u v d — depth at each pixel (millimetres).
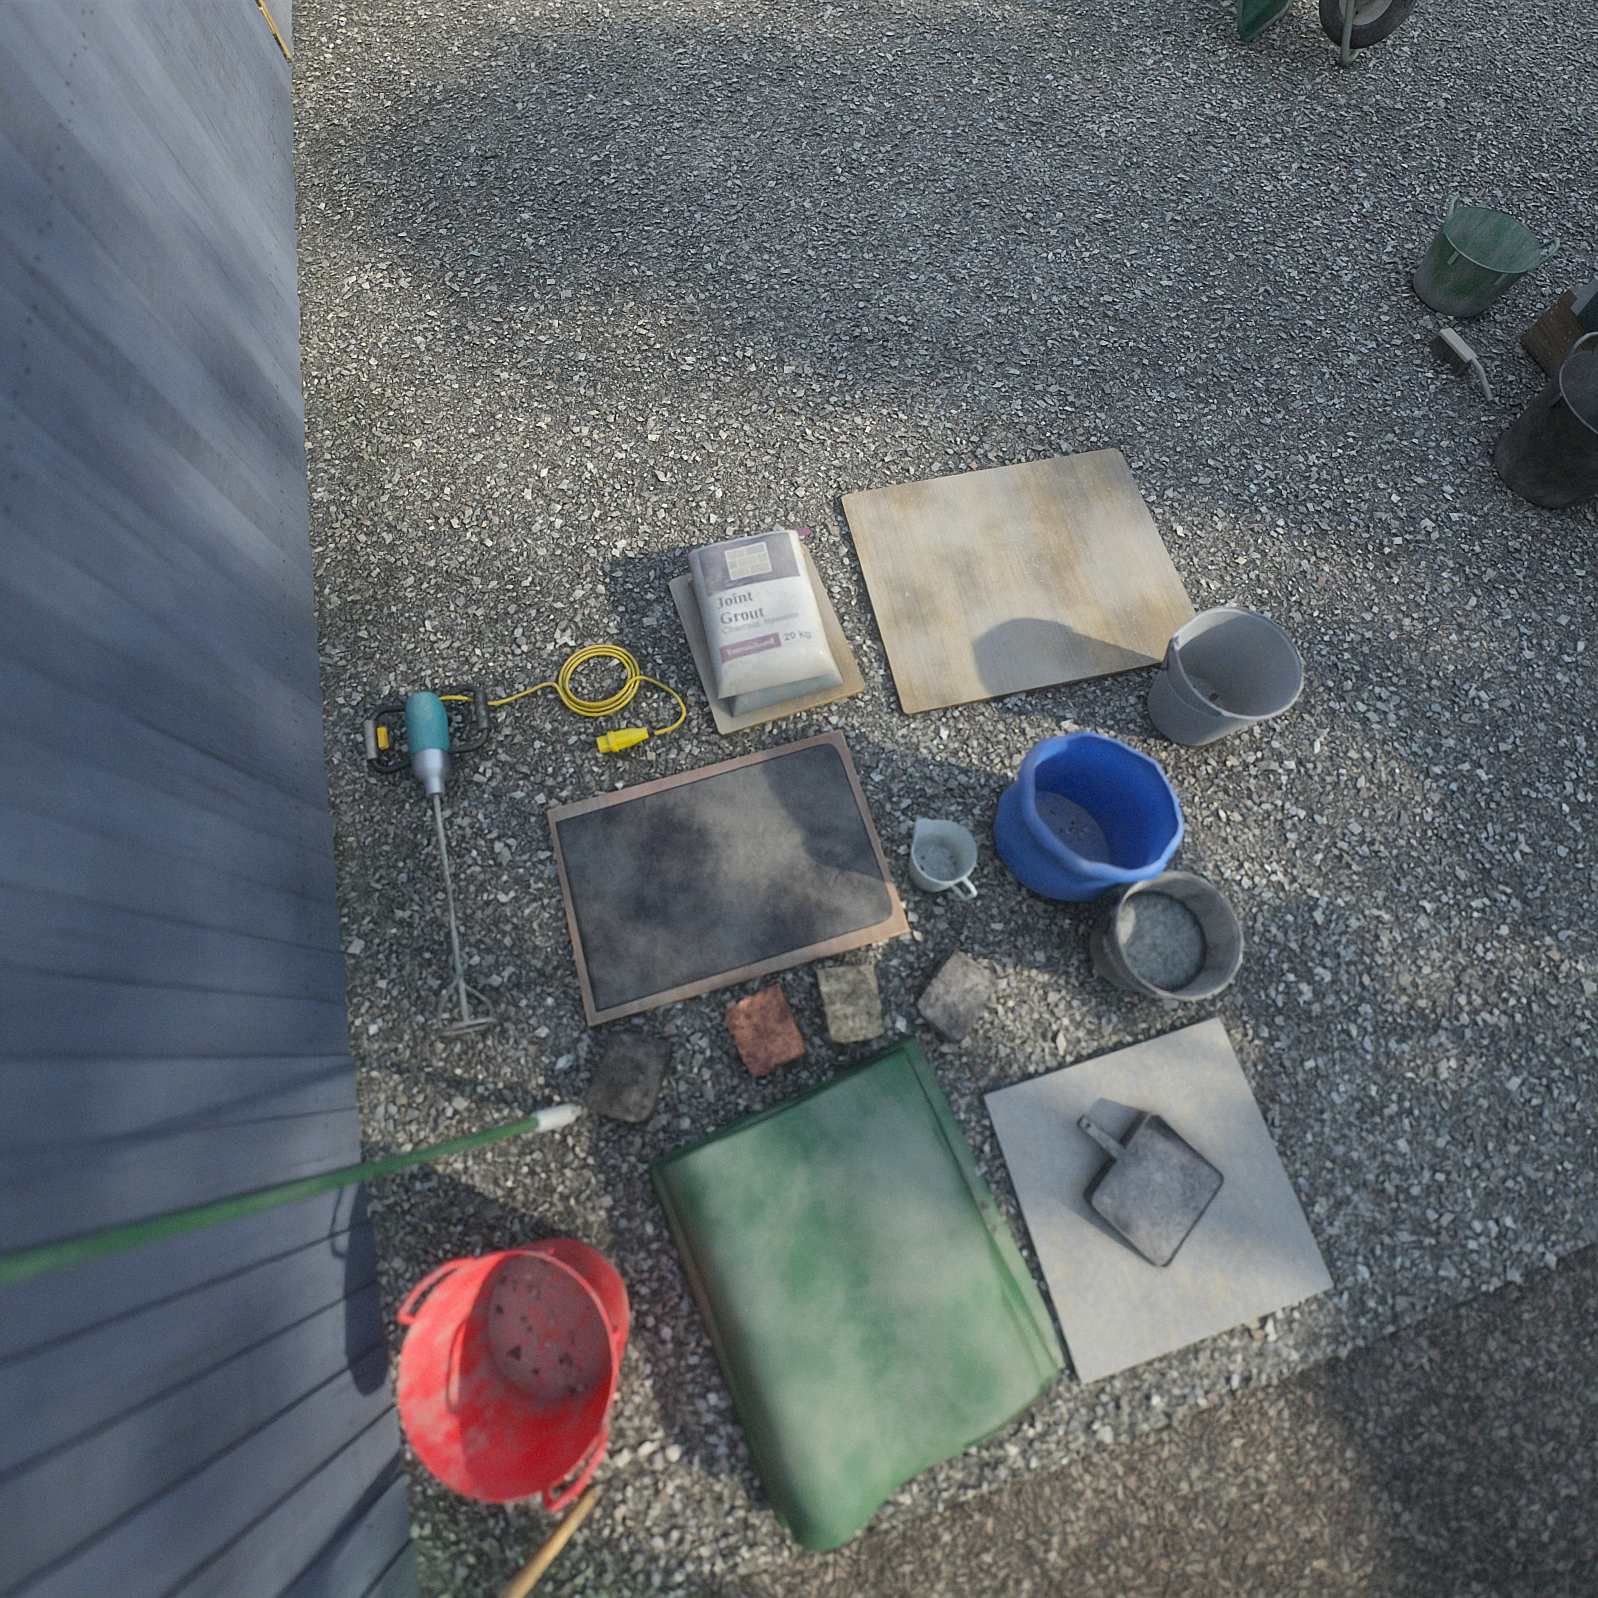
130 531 1374
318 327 2461
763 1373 1329
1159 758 1915
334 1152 1481
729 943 1751
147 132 1731
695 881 1800
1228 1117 1616
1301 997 1713
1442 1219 1553
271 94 2617
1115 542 2113
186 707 1407
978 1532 1405
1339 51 2970
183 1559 914
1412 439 2255
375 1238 1568
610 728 1959
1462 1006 1703
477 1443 1294
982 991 1654
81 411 1311
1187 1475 1430
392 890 1821
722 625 1837
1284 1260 1522
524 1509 1407
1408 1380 1475
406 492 2214
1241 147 2744
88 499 1285
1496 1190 1573
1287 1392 1474
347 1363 1336
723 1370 1455
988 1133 1625
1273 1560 1379
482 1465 1253
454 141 2784
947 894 1800
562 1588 1359
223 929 1354
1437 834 1837
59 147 1404
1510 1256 1531
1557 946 1748
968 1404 1376
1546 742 1922
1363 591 2077
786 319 2439
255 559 1789
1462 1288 1512
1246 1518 1403
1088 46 2968
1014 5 3073
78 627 1198
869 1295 1426
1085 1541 1397
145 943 1164
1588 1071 1651
